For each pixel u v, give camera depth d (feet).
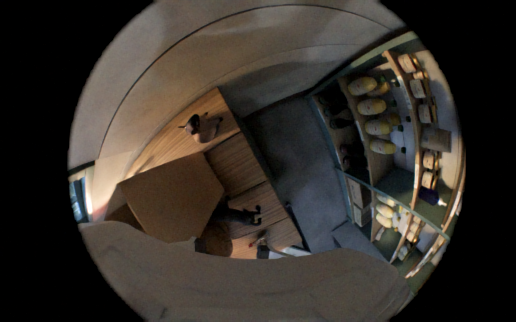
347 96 1.885
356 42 0.702
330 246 5.246
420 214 0.830
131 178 0.292
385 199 2.019
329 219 4.792
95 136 0.207
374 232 2.757
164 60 0.322
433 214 0.535
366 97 1.879
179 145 1.027
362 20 0.266
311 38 0.649
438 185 0.682
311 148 4.102
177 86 0.608
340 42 0.734
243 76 1.024
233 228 1.238
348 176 3.445
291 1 0.216
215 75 0.771
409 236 1.125
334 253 0.249
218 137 1.041
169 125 0.976
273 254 0.325
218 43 0.440
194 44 0.352
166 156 1.036
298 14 0.335
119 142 0.518
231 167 1.102
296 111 3.824
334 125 3.068
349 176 3.379
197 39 0.329
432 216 0.538
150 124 0.753
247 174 1.124
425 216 0.698
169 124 0.974
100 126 0.220
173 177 0.567
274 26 0.438
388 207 2.051
